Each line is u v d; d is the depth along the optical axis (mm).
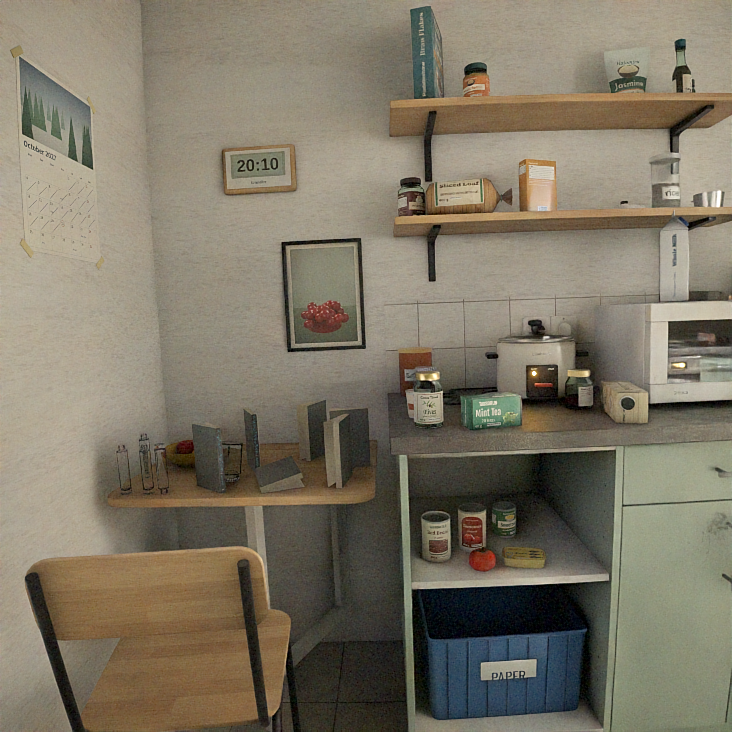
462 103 1355
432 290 1645
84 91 1263
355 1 1555
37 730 982
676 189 1421
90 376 1274
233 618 810
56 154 1146
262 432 1714
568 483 1403
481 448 1064
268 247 1647
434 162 1602
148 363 1602
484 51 1559
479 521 1281
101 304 1337
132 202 1523
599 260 1617
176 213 1645
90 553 1231
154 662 1027
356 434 1392
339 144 1605
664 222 1489
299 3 1561
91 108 1294
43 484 1071
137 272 1547
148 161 1629
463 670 1213
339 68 1579
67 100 1187
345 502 1190
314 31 1569
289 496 1194
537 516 1489
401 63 1572
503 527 1355
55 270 1142
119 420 1409
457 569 1203
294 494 1206
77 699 1127
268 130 1607
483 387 1658
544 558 1188
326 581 1765
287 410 1703
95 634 791
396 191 1615
